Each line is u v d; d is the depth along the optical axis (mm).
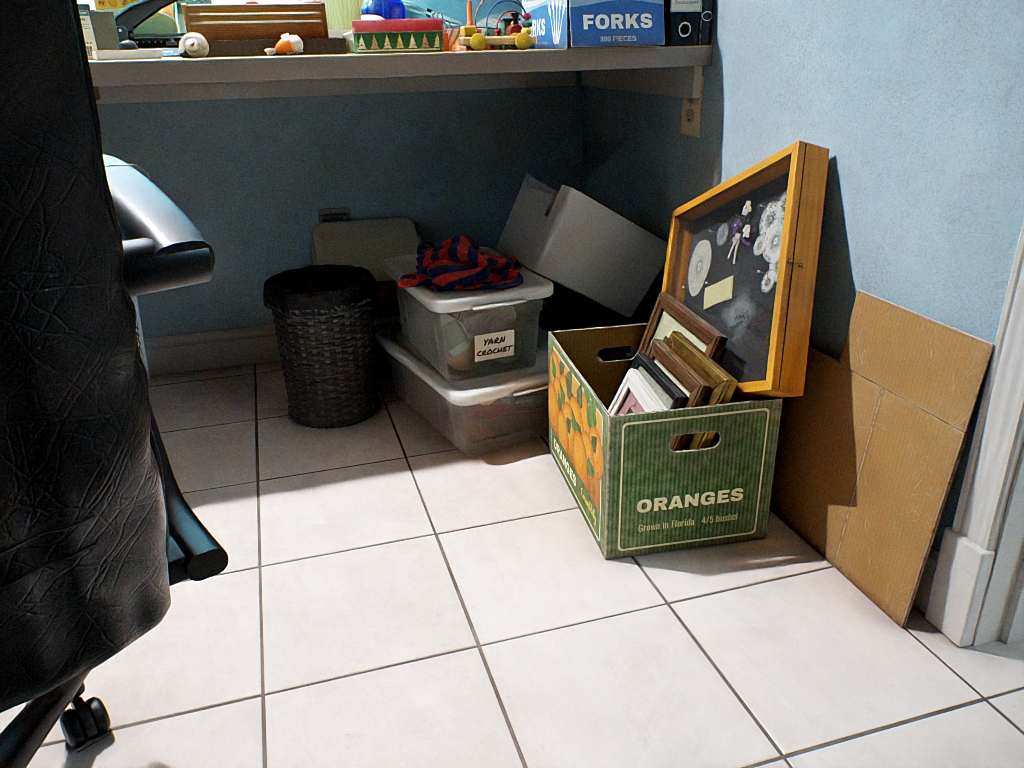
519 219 1867
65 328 436
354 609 1277
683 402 1370
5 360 421
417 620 1249
